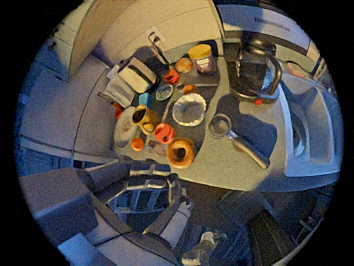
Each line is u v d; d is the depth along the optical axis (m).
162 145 0.368
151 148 0.386
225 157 0.258
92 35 0.109
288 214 0.349
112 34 0.223
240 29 0.060
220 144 0.273
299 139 0.219
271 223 0.252
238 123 0.259
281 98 0.184
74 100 0.315
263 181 0.184
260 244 0.164
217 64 0.339
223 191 0.951
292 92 0.212
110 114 0.586
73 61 0.134
